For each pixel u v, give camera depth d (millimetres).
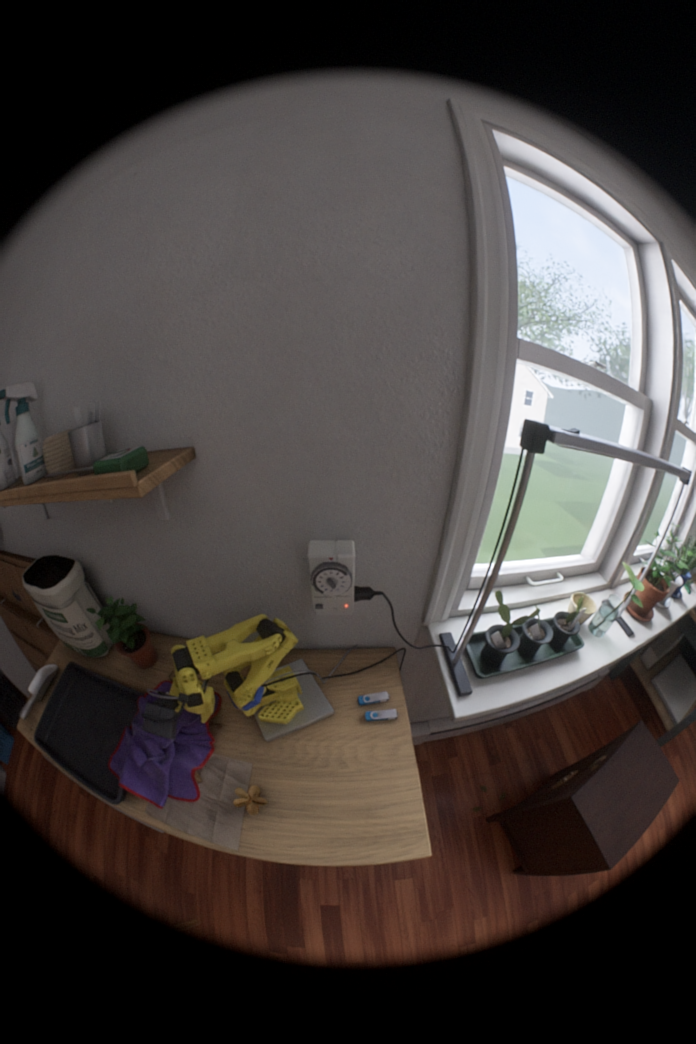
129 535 435
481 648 493
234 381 331
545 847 241
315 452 390
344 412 365
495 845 431
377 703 471
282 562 480
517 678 421
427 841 212
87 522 412
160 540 444
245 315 288
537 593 603
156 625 564
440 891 272
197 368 315
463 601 595
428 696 790
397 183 187
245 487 408
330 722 431
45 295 153
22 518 383
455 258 256
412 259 260
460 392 357
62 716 250
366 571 500
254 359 320
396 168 168
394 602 544
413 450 397
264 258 248
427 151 138
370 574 504
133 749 258
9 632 507
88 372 277
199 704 284
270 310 289
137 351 284
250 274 258
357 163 162
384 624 576
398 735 407
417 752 919
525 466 280
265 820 241
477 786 725
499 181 160
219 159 118
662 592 407
